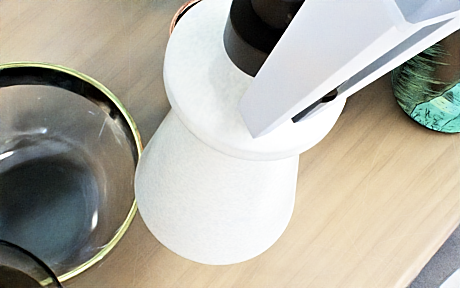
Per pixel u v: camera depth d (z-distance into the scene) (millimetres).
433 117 549
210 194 385
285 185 397
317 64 263
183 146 377
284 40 274
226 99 330
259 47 313
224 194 383
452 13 226
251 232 411
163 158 396
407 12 197
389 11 221
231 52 324
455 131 559
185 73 337
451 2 197
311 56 264
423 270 1484
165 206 409
